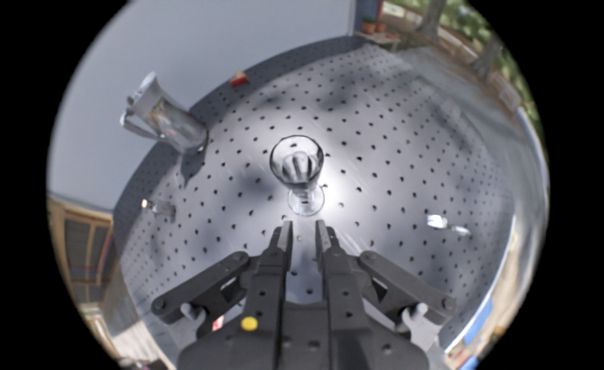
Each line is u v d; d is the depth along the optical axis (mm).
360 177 295
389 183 285
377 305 54
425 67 1423
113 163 287
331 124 337
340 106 352
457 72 1364
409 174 284
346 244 263
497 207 203
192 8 133
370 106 345
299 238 287
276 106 372
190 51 262
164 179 357
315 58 437
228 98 413
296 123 348
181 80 325
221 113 395
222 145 356
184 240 297
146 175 380
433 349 105
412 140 306
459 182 258
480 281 157
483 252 184
